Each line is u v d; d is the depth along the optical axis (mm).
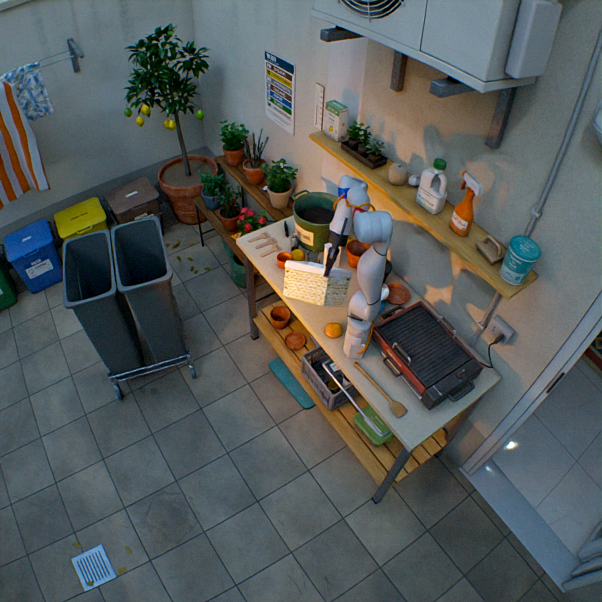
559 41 974
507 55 895
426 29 980
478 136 1409
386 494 2303
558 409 2609
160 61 2710
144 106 2578
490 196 1484
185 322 3040
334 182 2318
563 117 1091
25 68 2213
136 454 2424
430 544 2114
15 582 1866
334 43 1803
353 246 2184
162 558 2053
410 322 1859
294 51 2076
